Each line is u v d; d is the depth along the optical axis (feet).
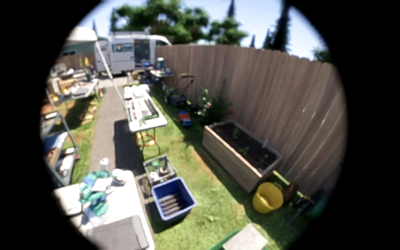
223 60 7.740
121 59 20.980
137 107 6.020
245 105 7.132
